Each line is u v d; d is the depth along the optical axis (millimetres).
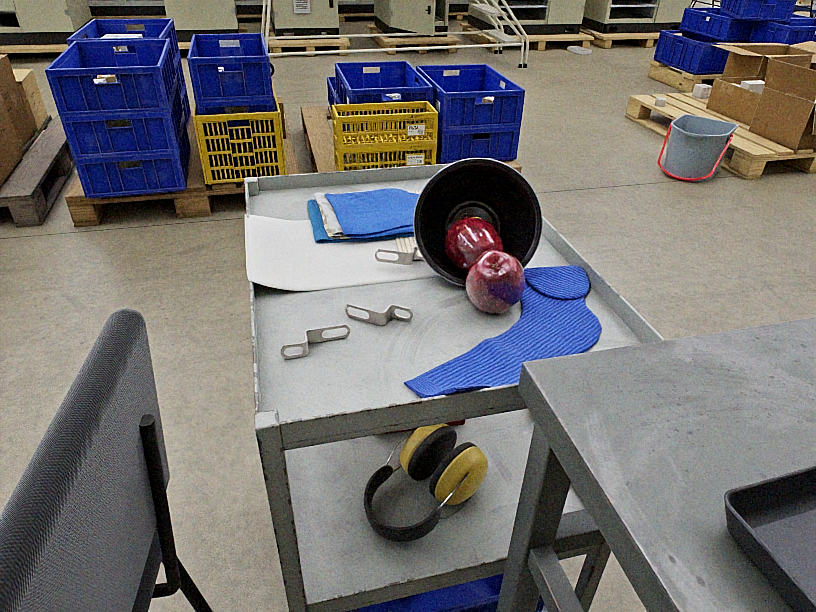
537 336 679
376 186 1041
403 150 2667
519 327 692
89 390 502
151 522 666
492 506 858
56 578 418
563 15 6011
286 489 577
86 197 2418
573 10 6008
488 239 738
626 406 485
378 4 6021
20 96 2941
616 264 2382
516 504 862
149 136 2359
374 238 871
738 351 551
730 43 4185
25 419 1594
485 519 839
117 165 2389
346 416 542
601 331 694
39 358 1806
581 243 2526
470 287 698
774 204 2924
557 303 737
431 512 795
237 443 1543
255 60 2360
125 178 2425
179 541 1303
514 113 2791
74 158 2322
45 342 1871
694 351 549
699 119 3254
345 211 898
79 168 2348
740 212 2834
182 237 2478
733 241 2578
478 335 685
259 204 966
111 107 2263
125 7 6538
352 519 833
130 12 6577
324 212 898
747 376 521
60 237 2450
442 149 2800
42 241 2418
